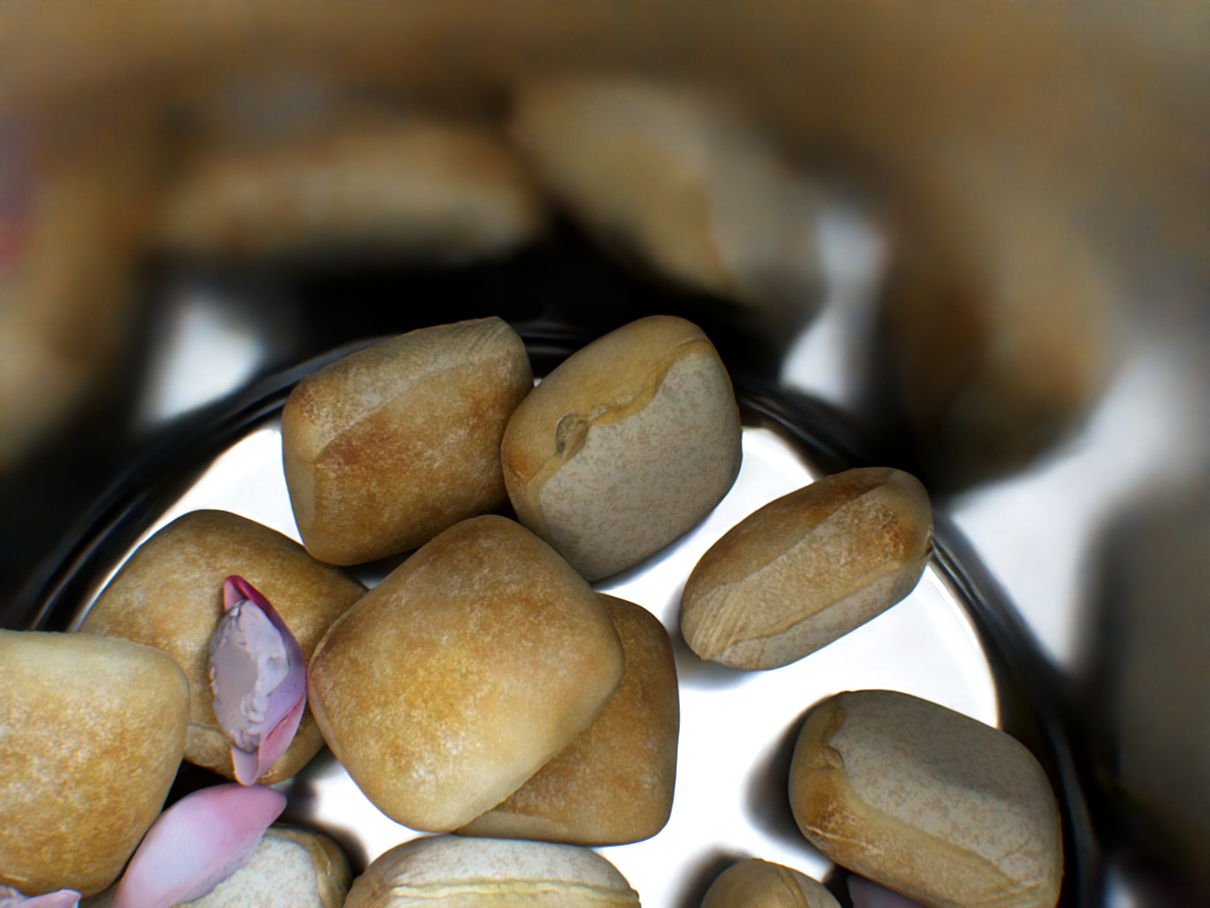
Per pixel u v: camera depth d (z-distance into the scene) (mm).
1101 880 477
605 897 413
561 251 444
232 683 428
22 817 394
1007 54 272
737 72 317
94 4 271
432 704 405
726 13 295
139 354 428
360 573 523
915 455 485
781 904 411
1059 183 299
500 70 330
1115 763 456
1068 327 345
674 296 468
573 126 358
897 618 529
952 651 526
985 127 298
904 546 432
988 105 290
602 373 455
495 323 468
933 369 419
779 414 534
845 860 442
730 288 445
